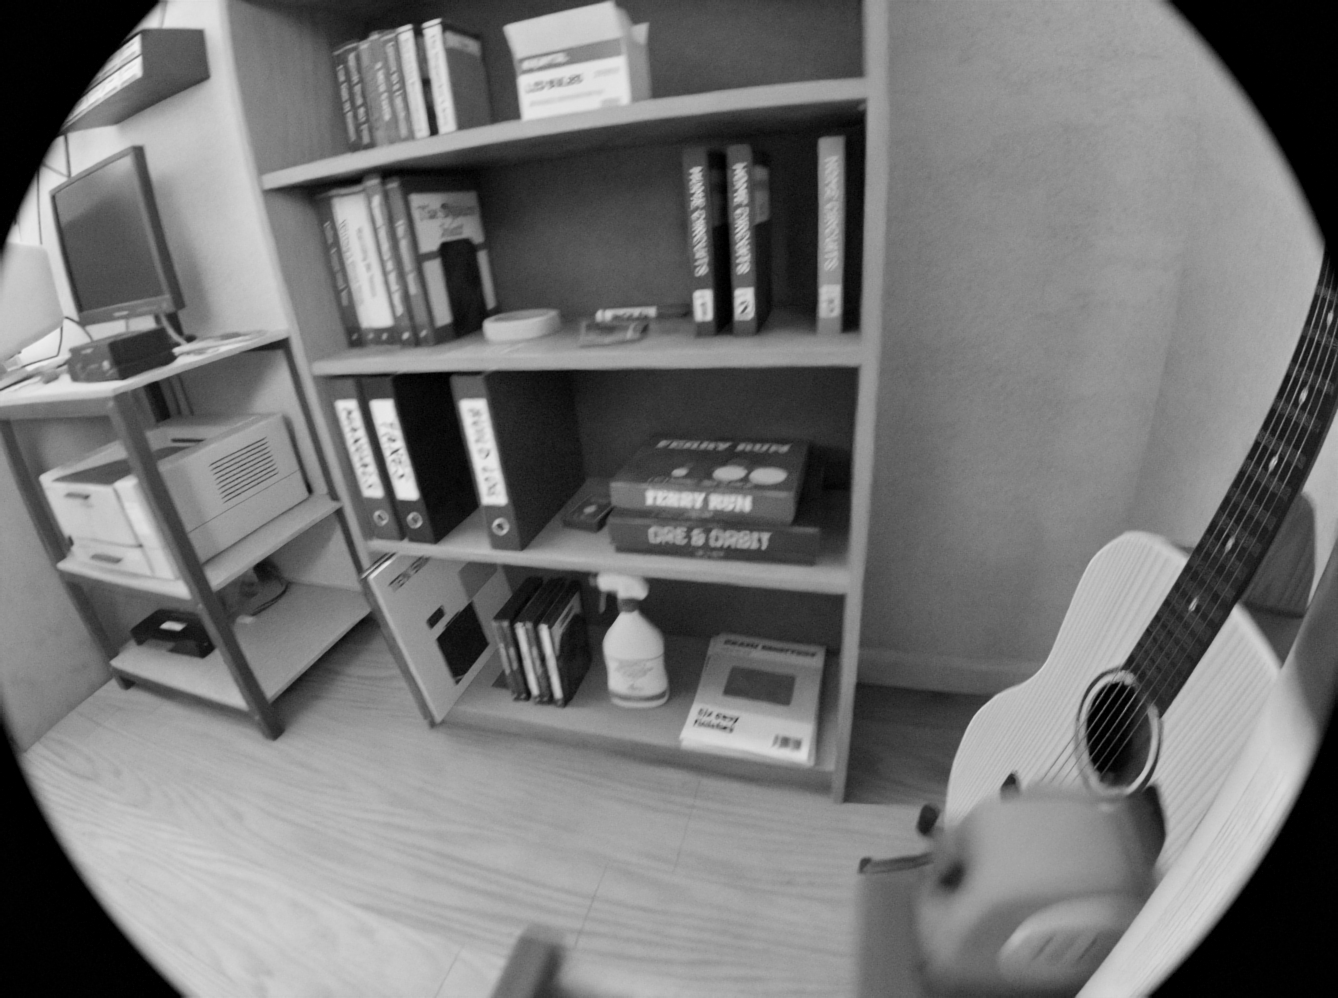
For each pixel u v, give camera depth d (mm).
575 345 776
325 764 1084
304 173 717
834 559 817
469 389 799
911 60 735
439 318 858
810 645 1159
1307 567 354
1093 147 718
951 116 752
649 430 1055
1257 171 541
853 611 775
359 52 778
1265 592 367
